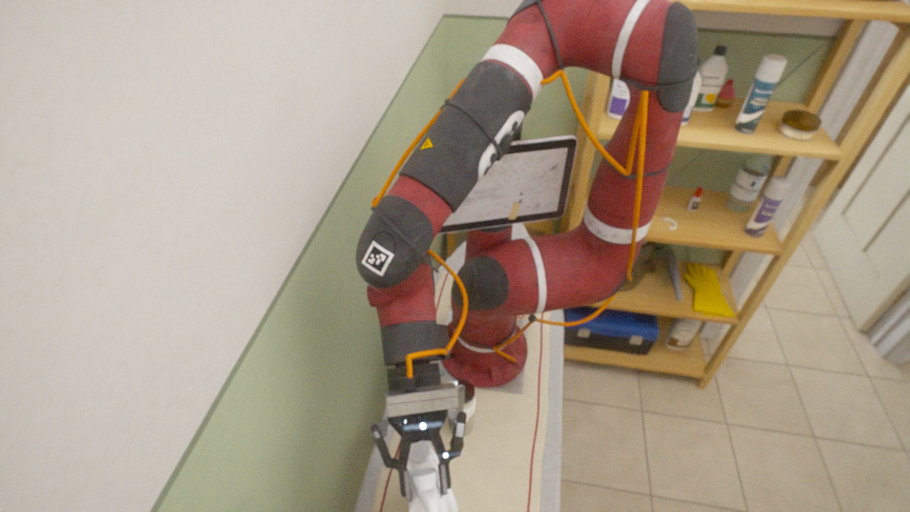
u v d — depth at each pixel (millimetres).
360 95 869
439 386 612
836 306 2331
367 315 1070
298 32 621
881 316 2281
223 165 500
